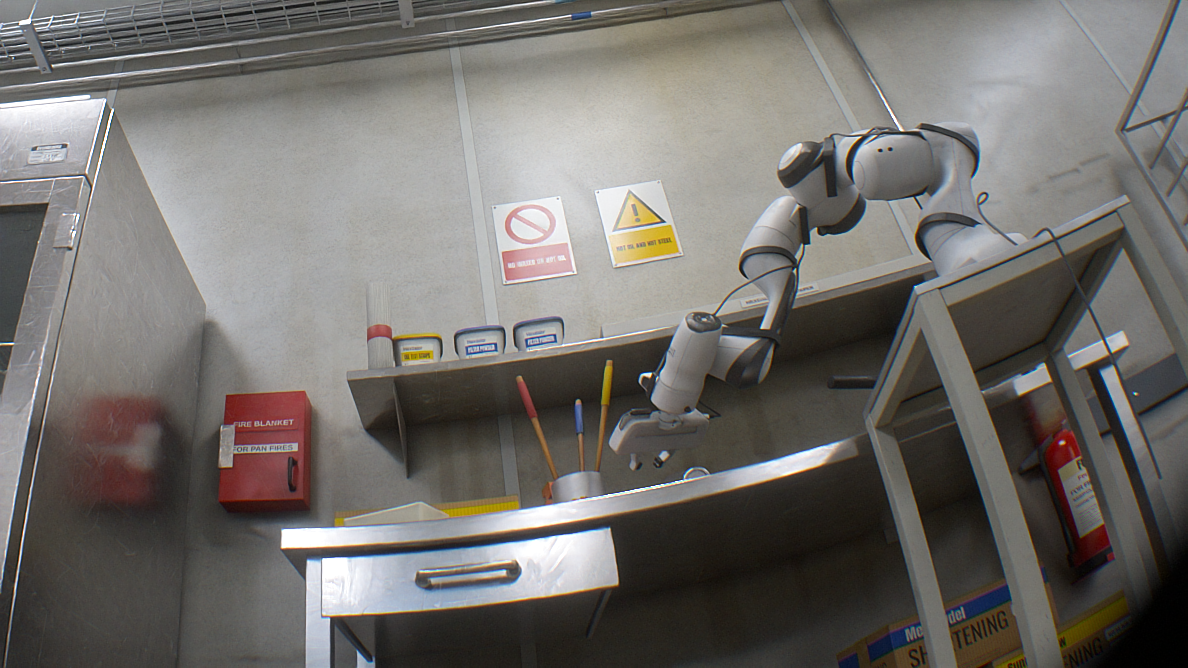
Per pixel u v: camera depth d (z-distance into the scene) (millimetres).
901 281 1769
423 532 1229
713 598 1513
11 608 1047
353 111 2956
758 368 1402
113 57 3207
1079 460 1307
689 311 1856
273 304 2396
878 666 993
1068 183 2079
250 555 1805
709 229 2328
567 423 1962
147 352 1870
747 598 1489
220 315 2390
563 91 2865
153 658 1460
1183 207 1836
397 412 1891
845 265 2120
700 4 3077
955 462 1278
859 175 1296
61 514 1290
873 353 1888
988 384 1090
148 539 1619
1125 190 1977
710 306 1853
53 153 1778
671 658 1424
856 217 1543
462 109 2878
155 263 2037
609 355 1856
